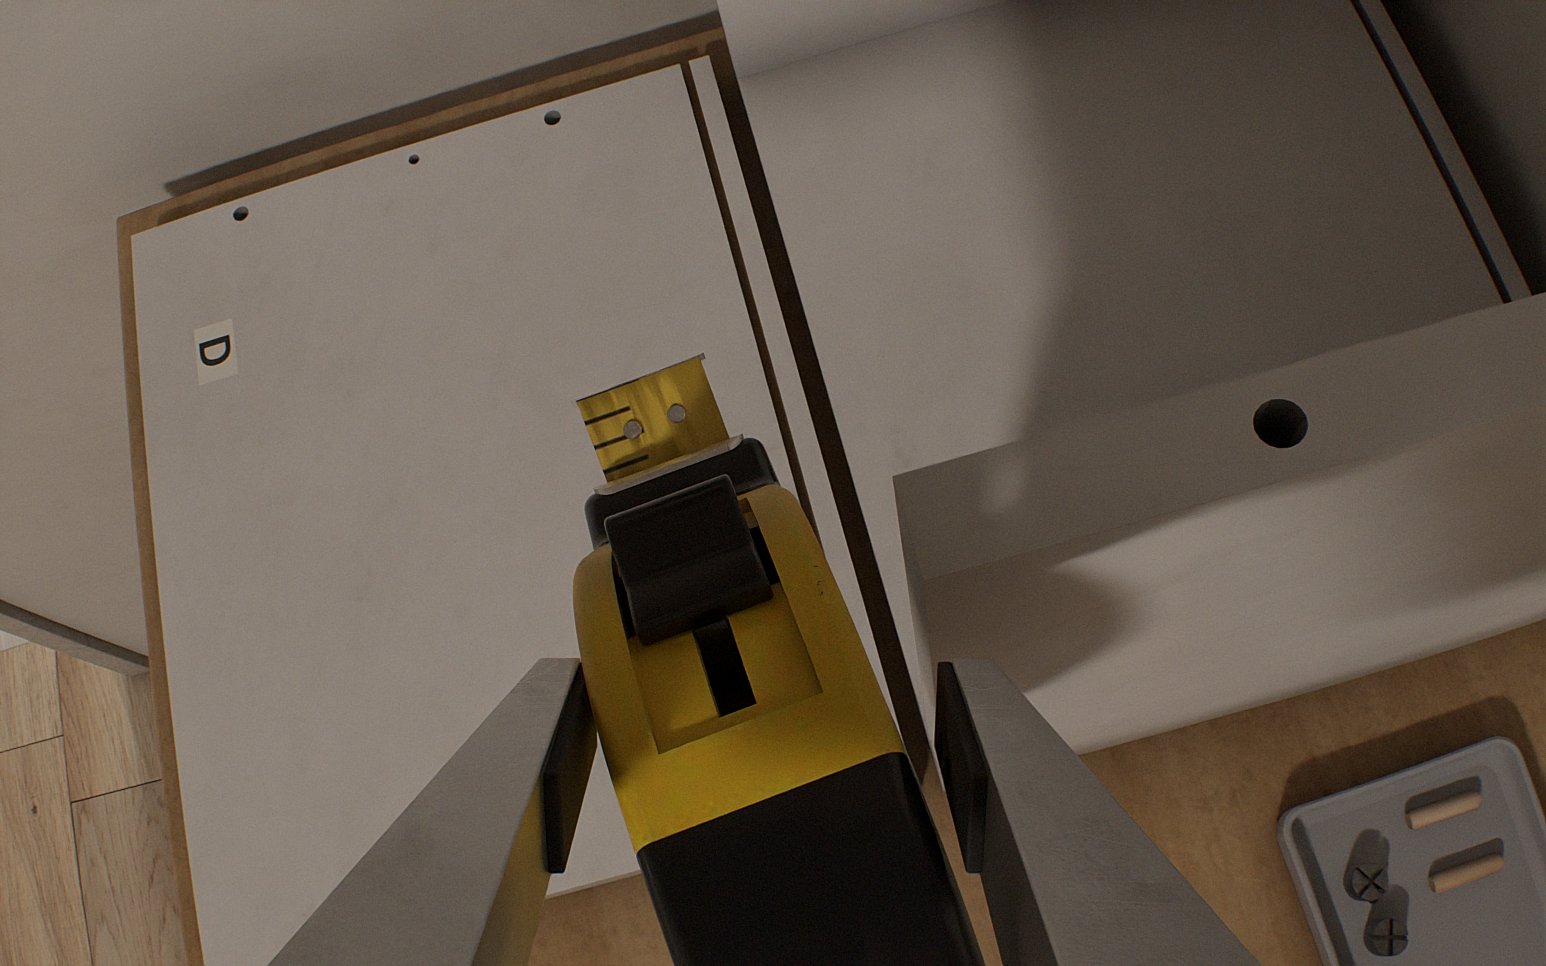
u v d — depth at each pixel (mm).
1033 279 570
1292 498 213
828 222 591
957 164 592
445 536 568
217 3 596
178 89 642
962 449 550
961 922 160
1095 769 522
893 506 547
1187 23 599
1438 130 567
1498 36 544
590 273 599
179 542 584
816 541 181
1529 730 504
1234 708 505
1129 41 600
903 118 602
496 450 578
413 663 553
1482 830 492
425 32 654
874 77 611
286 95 669
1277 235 562
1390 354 205
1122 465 205
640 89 625
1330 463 201
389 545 570
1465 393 201
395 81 681
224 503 587
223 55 629
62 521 1052
